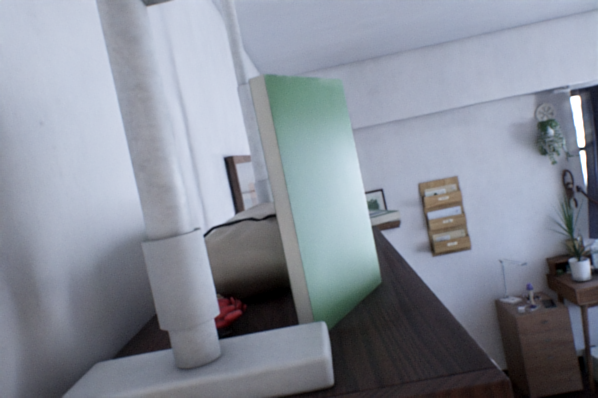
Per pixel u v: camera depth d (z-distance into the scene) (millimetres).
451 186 3823
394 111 3618
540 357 3465
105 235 538
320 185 447
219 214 1144
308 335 360
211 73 1420
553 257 3802
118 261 557
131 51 332
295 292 410
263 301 556
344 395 309
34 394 368
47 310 405
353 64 3612
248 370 323
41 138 449
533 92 3744
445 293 3890
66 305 435
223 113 1489
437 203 3782
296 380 320
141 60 334
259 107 401
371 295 497
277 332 379
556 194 3803
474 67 3572
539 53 3544
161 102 341
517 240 3838
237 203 1340
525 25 3537
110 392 331
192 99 1104
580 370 3780
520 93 3567
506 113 3785
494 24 3269
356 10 2223
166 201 338
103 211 545
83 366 442
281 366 321
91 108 568
